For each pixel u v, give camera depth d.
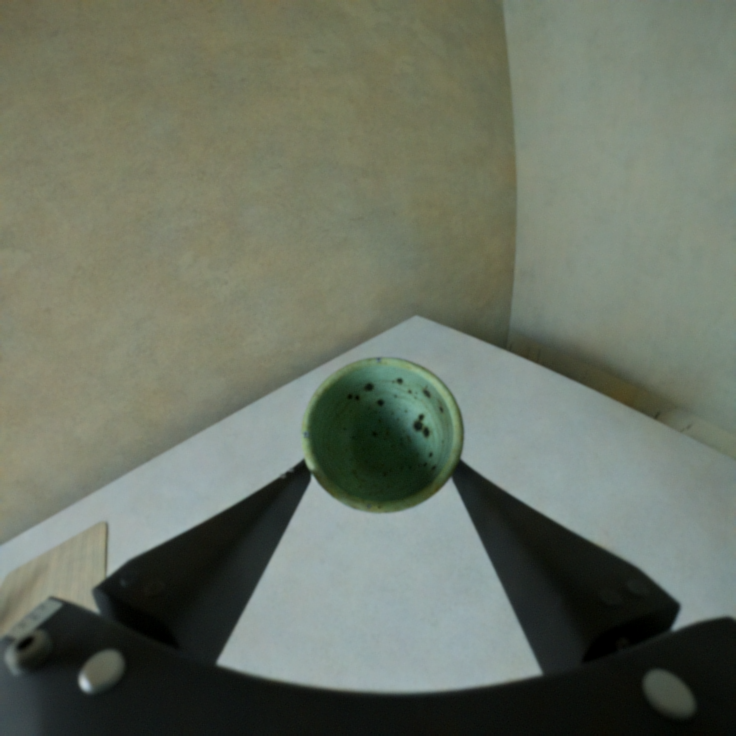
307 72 0.513
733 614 0.127
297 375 0.920
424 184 0.913
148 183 0.442
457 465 0.132
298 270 0.778
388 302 1.039
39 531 0.362
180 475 0.530
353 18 0.478
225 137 0.497
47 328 0.399
